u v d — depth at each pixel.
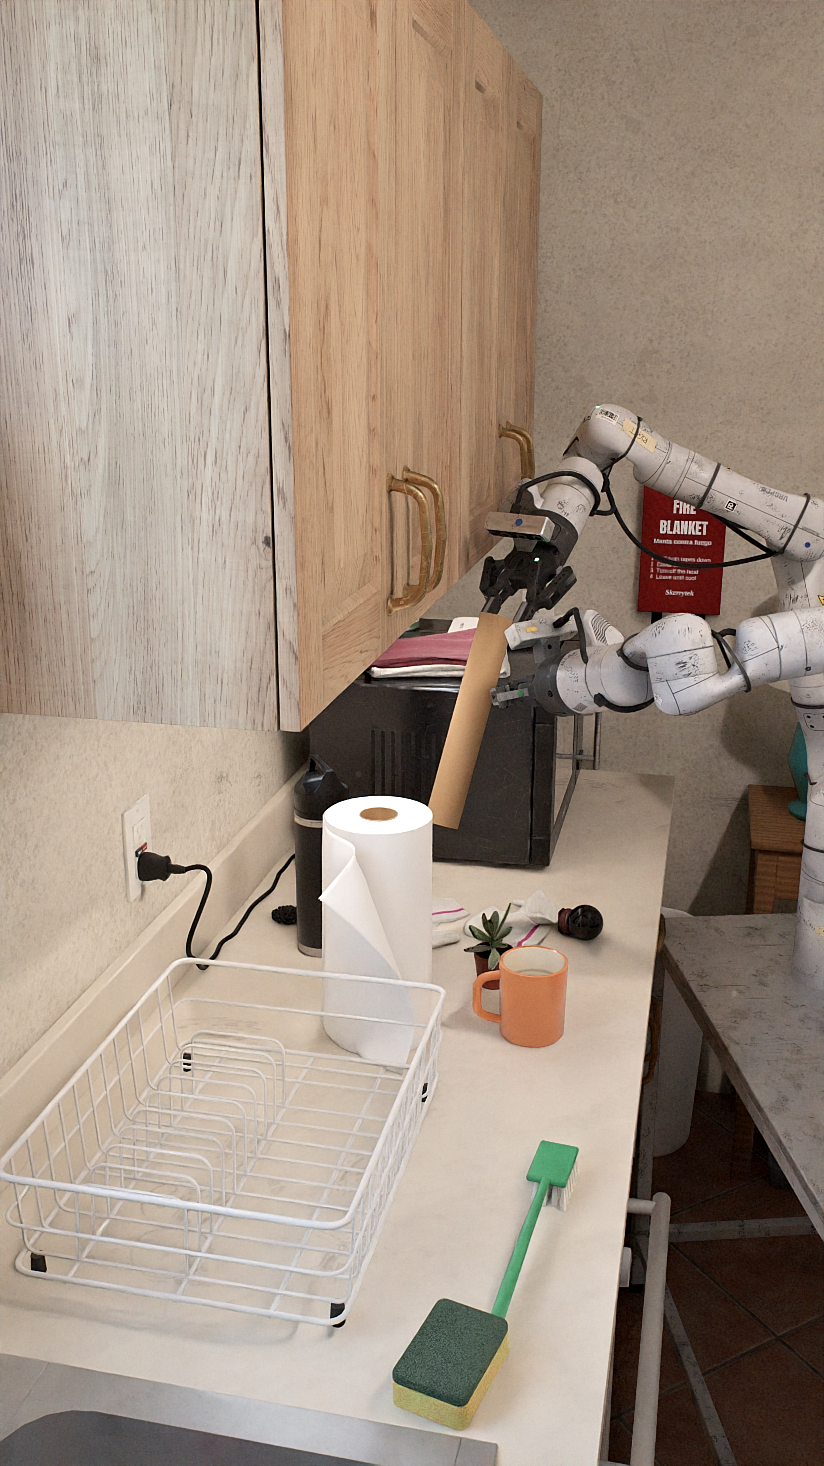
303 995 1.683
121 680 1.129
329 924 1.519
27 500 1.100
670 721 2.875
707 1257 2.557
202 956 1.786
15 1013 1.340
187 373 1.039
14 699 1.158
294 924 1.882
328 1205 1.245
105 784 1.509
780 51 2.461
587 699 1.472
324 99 1.065
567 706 1.506
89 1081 1.301
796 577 1.919
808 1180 1.567
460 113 1.573
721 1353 2.318
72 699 1.145
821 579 1.919
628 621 2.832
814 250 2.545
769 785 2.867
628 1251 1.351
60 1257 1.177
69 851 1.433
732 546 2.739
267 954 1.792
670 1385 2.248
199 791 1.797
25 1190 1.184
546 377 2.724
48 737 1.369
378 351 1.277
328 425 1.138
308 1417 1.027
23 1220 1.177
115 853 1.548
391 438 1.348
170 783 1.696
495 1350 1.059
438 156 1.479
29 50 0.994
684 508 2.704
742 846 2.920
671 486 1.841
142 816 1.604
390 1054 1.518
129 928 1.601
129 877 1.578
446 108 1.521
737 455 2.685
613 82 2.539
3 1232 1.243
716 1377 2.265
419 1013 1.550
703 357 2.645
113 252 1.024
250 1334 1.118
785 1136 1.652
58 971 1.426
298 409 1.045
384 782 2.068
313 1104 1.447
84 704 1.144
